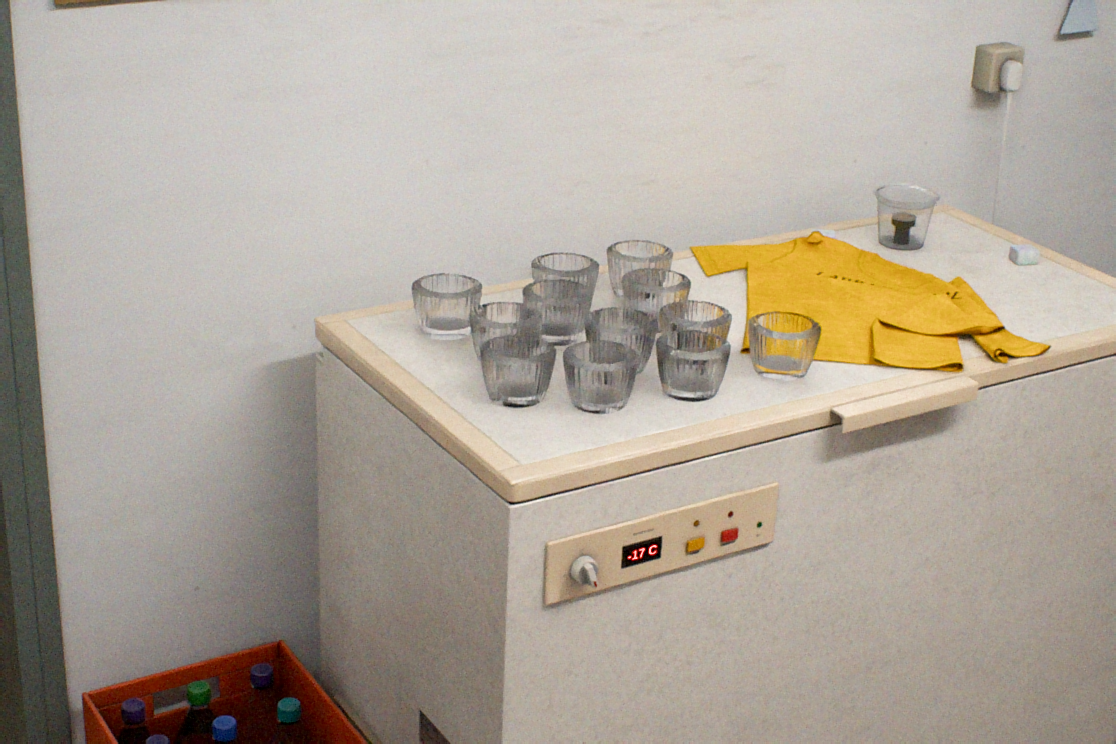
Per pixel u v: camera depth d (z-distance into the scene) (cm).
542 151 260.0
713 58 269.8
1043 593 259.4
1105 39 312.2
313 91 237.8
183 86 228.1
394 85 243.7
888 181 297.7
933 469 236.8
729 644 228.8
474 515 209.9
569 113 260.0
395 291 255.9
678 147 272.5
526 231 263.8
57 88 219.8
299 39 234.0
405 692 237.4
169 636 257.5
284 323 248.4
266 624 265.5
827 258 268.9
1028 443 245.1
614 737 224.2
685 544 217.3
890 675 248.0
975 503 243.9
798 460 222.9
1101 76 315.0
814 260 267.9
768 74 276.3
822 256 269.5
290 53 234.1
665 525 214.5
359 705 252.6
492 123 253.9
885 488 233.2
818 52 279.8
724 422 216.6
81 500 242.2
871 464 230.1
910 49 289.5
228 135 233.8
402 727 240.5
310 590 267.4
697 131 273.3
